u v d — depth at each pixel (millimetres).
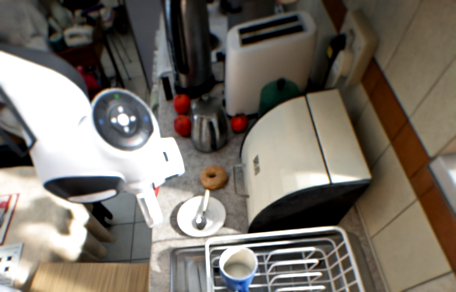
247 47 623
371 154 535
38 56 258
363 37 494
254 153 607
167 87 859
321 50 732
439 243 387
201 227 647
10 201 1055
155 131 274
